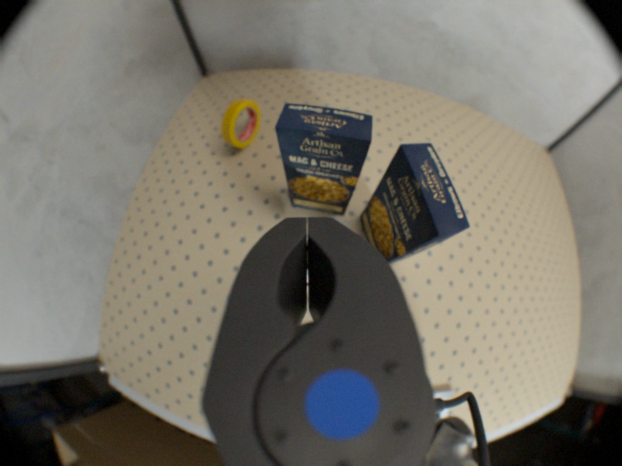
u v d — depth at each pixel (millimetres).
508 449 572
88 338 278
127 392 276
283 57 510
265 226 387
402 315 58
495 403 245
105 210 343
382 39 397
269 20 385
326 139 202
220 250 375
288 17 374
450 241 369
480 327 310
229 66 547
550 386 218
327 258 85
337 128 196
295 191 331
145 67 325
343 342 51
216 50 479
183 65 454
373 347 50
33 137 125
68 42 104
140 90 345
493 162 434
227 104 504
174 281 357
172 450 361
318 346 52
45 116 135
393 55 437
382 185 256
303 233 101
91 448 171
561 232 361
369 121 198
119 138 337
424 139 450
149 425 432
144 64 317
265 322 58
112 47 206
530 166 437
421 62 428
